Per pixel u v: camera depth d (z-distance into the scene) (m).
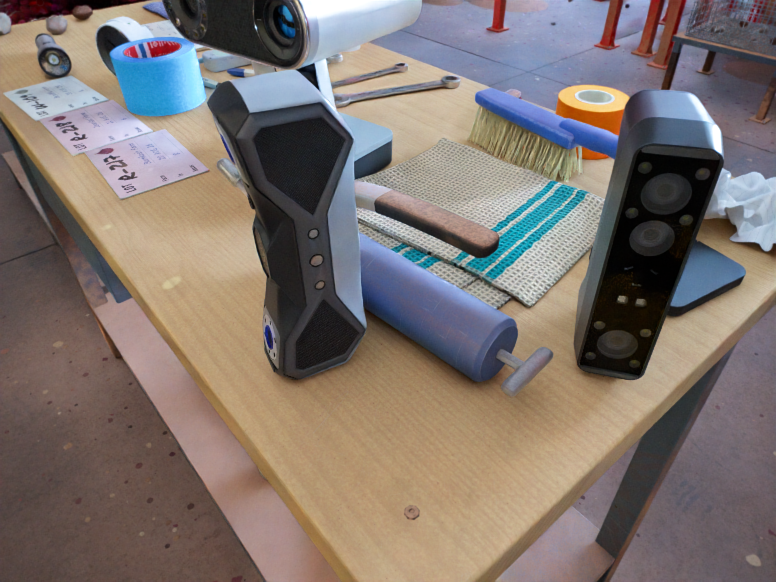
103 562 1.215
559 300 0.488
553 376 0.422
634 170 0.321
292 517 1.065
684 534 1.240
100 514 1.300
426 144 0.722
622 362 0.402
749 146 2.648
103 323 1.486
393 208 0.393
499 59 3.639
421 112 0.799
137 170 0.677
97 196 0.636
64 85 0.900
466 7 4.624
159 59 0.765
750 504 1.291
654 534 1.241
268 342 0.419
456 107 0.811
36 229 2.214
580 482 0.360
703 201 0.320
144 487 1.350
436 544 0.327
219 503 1.090
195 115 0.805
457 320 0.397
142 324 1.480
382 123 0.773
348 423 0.393
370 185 0.426
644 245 0.350
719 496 1.307
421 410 0.400
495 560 0.321
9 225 2.239
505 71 3.469
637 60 3.579
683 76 3.352
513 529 0.333
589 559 0.996
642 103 0.349
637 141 0.316
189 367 0.456
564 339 0.452
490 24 4.242
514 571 0.983
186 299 0.497
